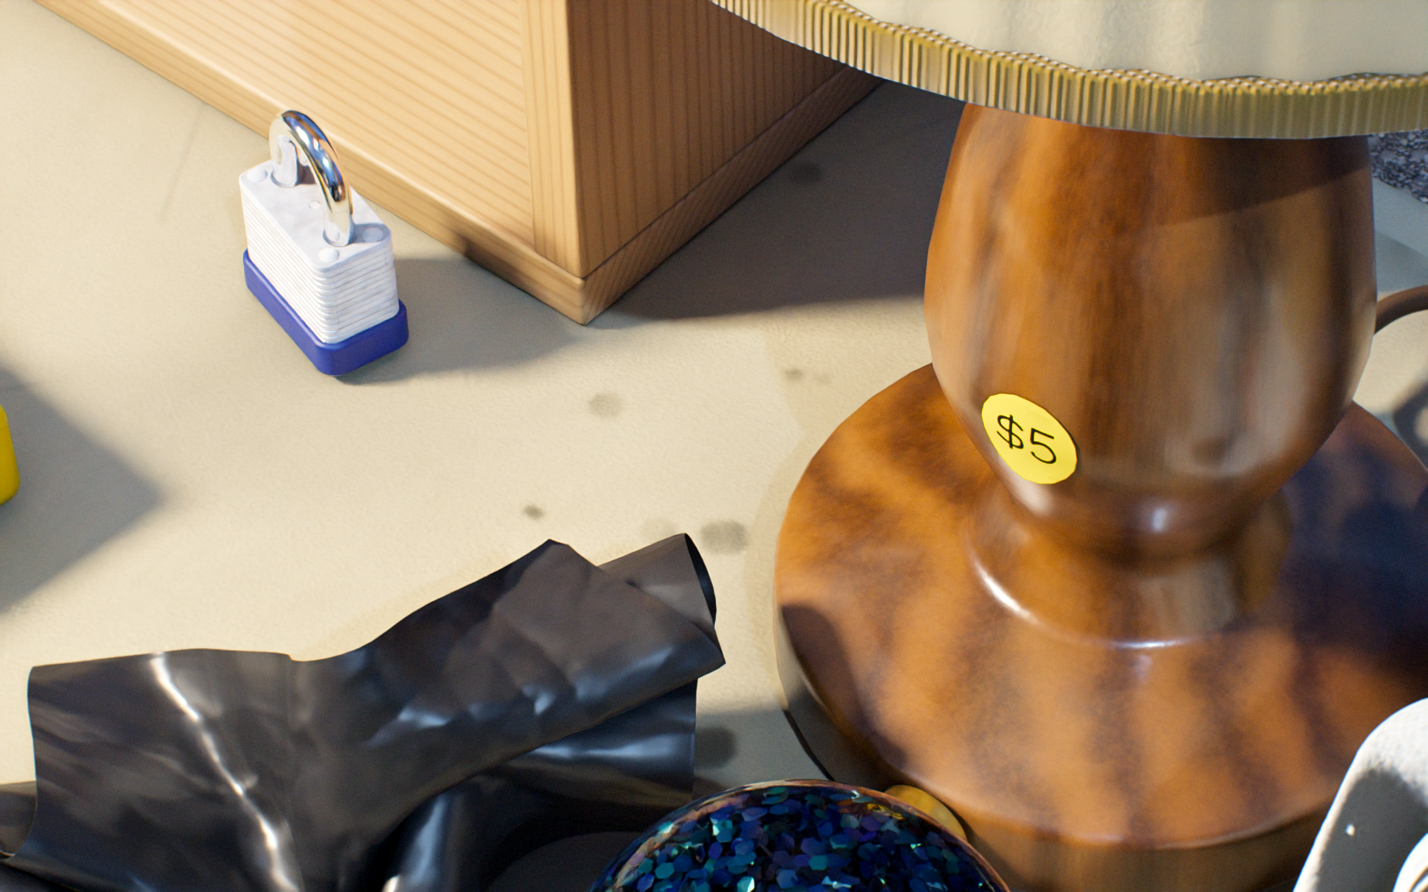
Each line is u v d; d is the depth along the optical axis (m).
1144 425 0.752
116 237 0.964
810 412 0.919
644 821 0.810
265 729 0.791
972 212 0.752
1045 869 0.806
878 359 0.930
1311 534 0.838
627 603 0.791
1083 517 0.784
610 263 0.933
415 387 0.926
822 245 0.958
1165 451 0.756
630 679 0.780
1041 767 0.804
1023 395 0.759
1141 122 0.587
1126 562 0.806
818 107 0.977
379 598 0.881
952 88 0.593
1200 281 0.731
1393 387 0.921
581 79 0.884
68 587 0.885
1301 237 0.735
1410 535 0.847
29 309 0.947
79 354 0.936
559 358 0.932
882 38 0.593
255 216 0.923
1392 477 0.860
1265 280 0.735
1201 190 0.723
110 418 0.921
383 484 0.905
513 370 0.930
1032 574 0.819
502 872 0.827
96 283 0.953
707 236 0.961
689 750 0.791
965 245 0.757
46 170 0.981
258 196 0.918
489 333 0.939
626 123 0.909
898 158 0.979
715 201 0.959
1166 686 0.811
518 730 0.771
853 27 0.594
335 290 0.908
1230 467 0.762
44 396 0.927
